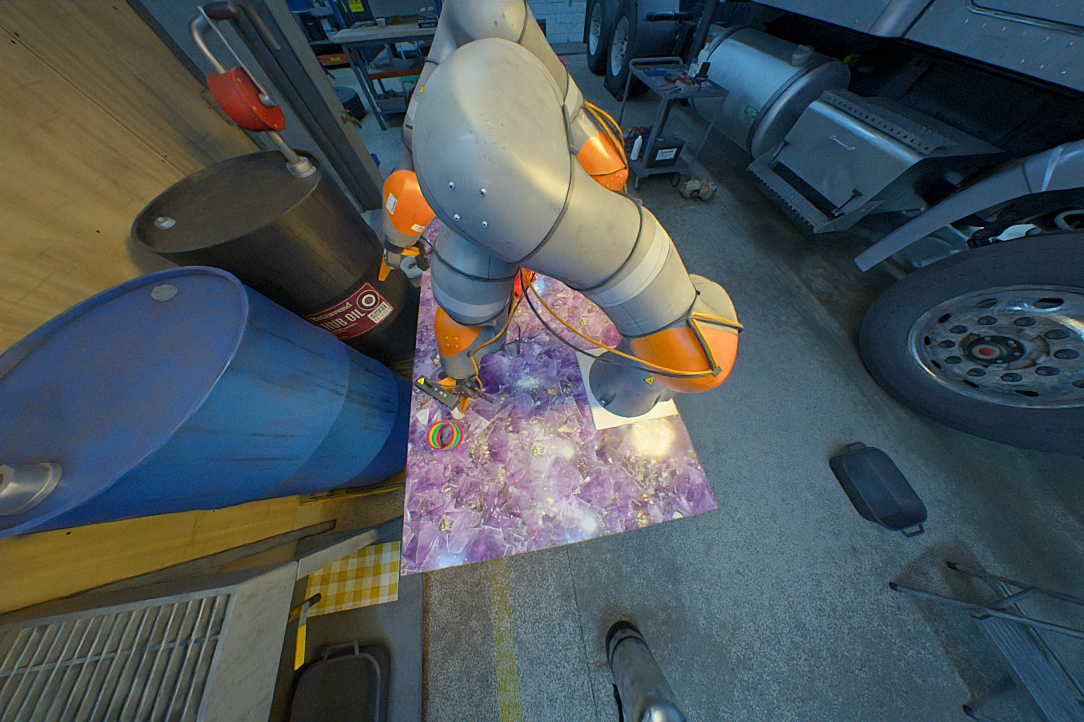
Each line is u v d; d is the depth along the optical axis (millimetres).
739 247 2069
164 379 424
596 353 810
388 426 896
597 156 601
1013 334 968
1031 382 931
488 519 602
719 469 1260
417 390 765
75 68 619
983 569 1027
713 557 1085
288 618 485
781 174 2649
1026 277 925
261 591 415
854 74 1611
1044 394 926
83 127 624
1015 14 895
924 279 1192
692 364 337
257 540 890
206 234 627
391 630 858
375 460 889
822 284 1864
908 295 1253
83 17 640
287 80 1500
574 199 183
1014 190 880
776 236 2139
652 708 637
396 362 1376
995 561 1039
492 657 941
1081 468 1210
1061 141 1048
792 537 1111
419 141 156
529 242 195
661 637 962
